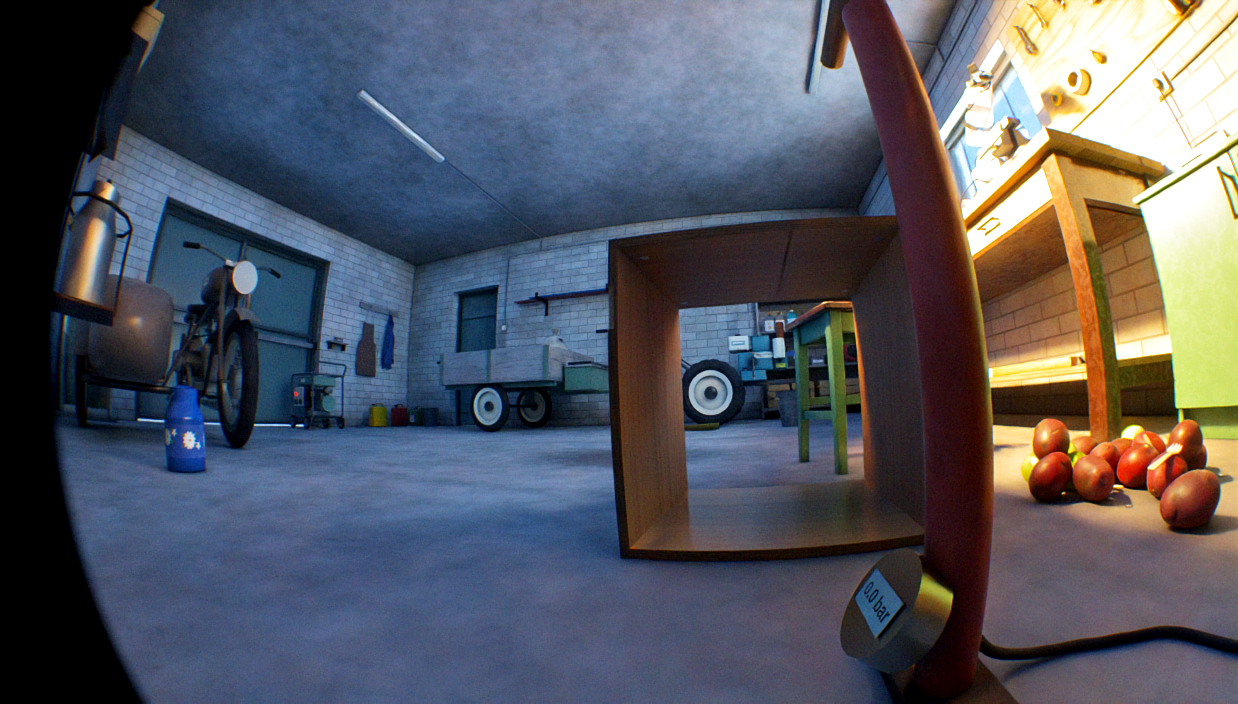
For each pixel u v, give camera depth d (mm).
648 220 5052
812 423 3150
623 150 3477
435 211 3910
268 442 1321
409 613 268
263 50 891
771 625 312
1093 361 777
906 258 217
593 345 4939
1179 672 81
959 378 186
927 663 177
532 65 2214
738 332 4827
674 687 226
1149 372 734
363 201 3233
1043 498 491
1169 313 572
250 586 176
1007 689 160
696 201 4644
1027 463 592
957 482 182
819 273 709
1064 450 514
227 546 216
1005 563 340
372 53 1544
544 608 336
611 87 2610
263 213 2337
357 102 1900
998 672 180
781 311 4819
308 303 3359
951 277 192
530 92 2485
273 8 677
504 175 3543
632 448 549
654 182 4128
